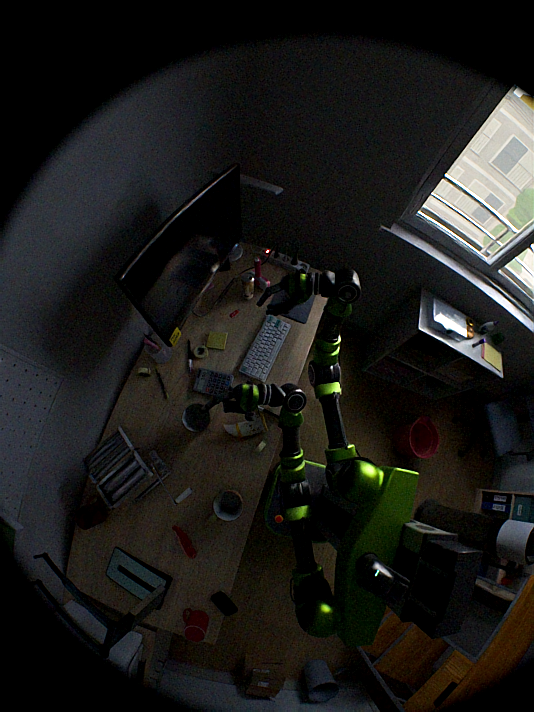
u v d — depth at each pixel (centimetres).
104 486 54.1
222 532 71.4
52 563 31.6
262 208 110.7
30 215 20.6
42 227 24.6
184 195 65.8
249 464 81.3
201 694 67.4
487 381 143.1
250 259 106.4
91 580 49.3
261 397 59.8
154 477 60.7
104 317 56.3
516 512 141.1
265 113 62.3
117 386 74.4
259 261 85.9
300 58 40.0
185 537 66.3
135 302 41.6
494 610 118.2
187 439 77.4
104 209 38.2
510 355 156.6
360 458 67.4
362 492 58.4
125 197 42.4
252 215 116.4
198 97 39.3
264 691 78.6
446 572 37.9
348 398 179.8
